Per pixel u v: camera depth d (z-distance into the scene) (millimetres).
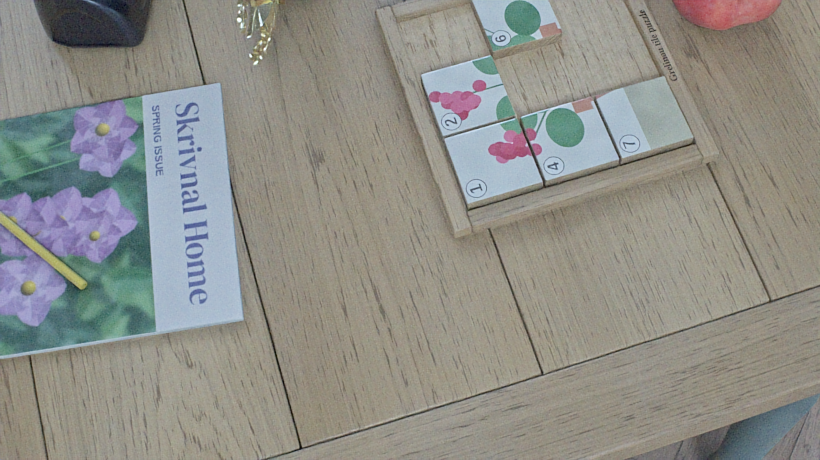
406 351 872
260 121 965
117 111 969
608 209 915
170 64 995
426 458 835
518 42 965
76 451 849
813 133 937
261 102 973
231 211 923
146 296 894
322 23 1005
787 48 973
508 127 929
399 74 963
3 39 1016
